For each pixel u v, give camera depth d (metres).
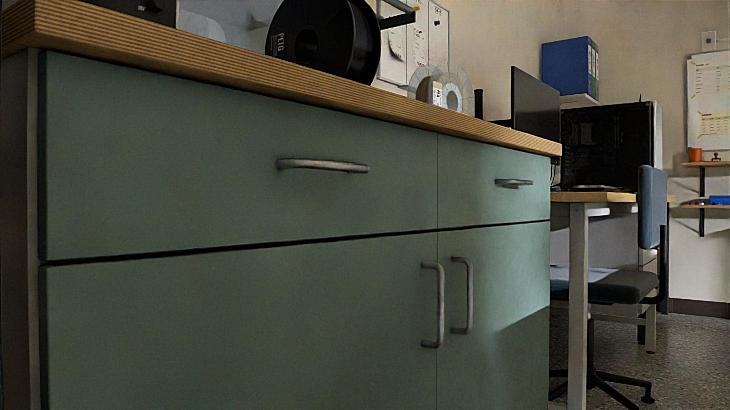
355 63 0.790
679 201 3.285
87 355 0.395
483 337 0.977
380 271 0.707
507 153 1.066
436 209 0.829
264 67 0.509
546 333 1.277
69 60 0.383
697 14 3.211
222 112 0.496
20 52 0.385
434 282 0.826
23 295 0.383
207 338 0.484
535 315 1.210
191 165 0.469
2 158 0.407
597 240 2.219
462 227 0.943
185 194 0.464
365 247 0.680
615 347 2.539
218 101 0.492
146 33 0.409
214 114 0.489
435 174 0.826
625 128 2.535
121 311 0.417
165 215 0.449
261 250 0.537
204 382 0.481
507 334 1.073
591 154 2.624
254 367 0.530
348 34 0.762
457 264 0.889
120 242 0.416
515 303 1.107
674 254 3.304
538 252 1.223
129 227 0.422
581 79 2.825
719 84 3.135
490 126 0.943
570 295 1.383
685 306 3.267
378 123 0.701
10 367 0.401
